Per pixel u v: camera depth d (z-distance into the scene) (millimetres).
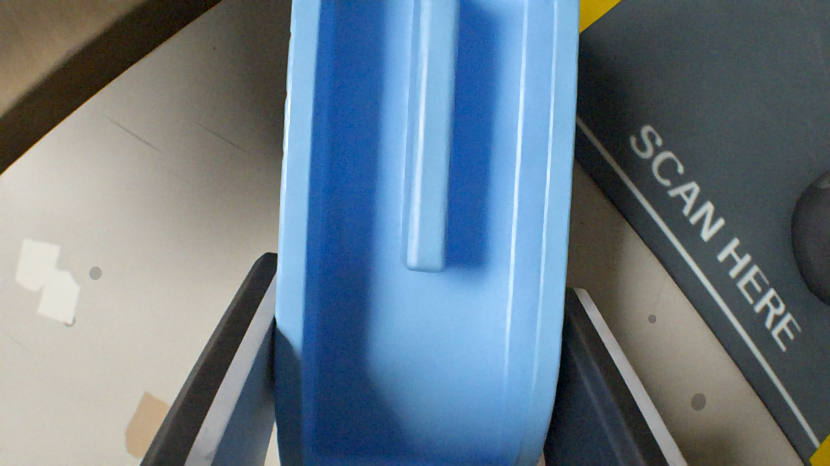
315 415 91
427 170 76
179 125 163
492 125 93
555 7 77
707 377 172
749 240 177
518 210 93
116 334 154
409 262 77
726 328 173
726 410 172
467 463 93
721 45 184
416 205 76
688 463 168
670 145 177
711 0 186
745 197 179
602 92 177
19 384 149
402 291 92
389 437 93
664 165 176
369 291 92
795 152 183
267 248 162
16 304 152
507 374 95
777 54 187
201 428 54
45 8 163
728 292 174
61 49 162
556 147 78
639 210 174
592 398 72
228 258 161
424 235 76
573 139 78
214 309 158
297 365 75
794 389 173
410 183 78
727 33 185
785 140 183
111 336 154
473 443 95
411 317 93
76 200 157
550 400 81
